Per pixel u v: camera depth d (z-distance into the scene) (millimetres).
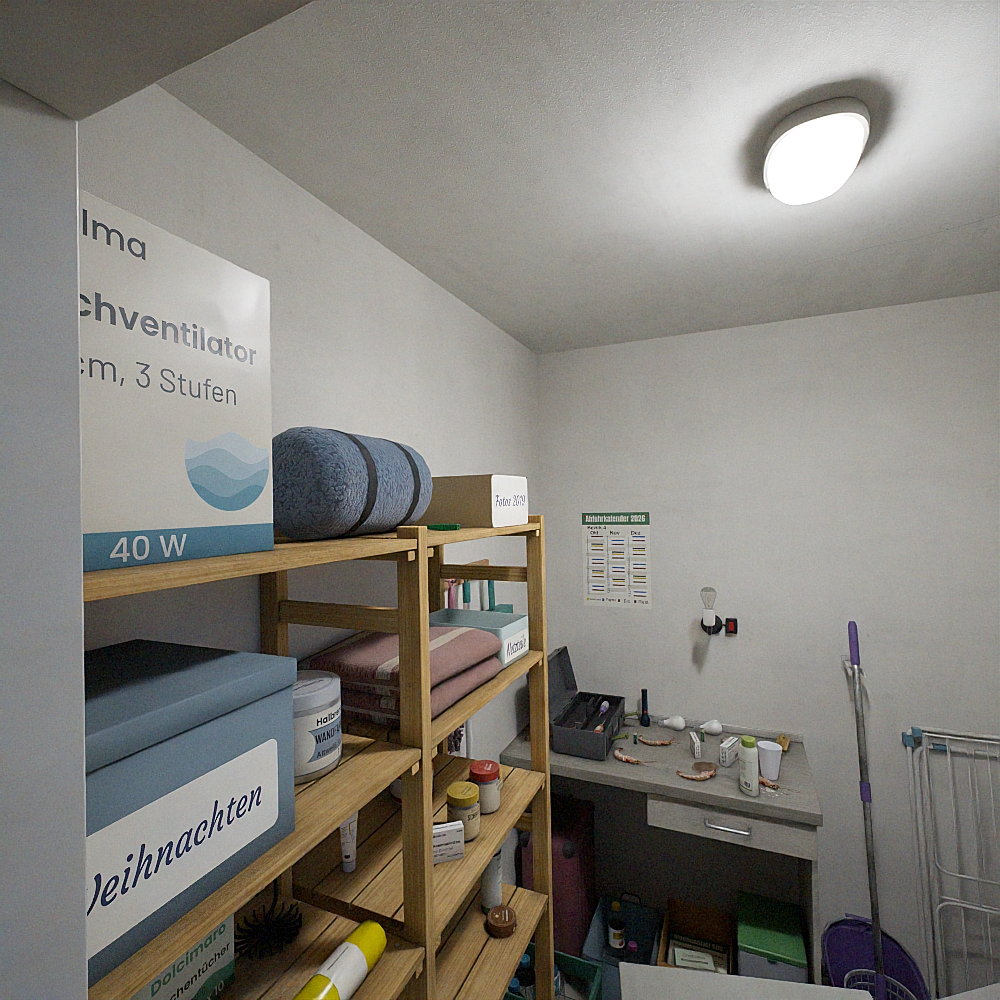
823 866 2079
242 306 682
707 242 1470
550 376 2531
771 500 2154
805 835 1652
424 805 881
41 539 203
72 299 214
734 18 784
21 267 199
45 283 206
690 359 2279
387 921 943
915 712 1963
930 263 1634
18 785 194
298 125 985
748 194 1240
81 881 212
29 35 177
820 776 2084
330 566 1232
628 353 2384
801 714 2110
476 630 1231
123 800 478
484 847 1126
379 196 1218
